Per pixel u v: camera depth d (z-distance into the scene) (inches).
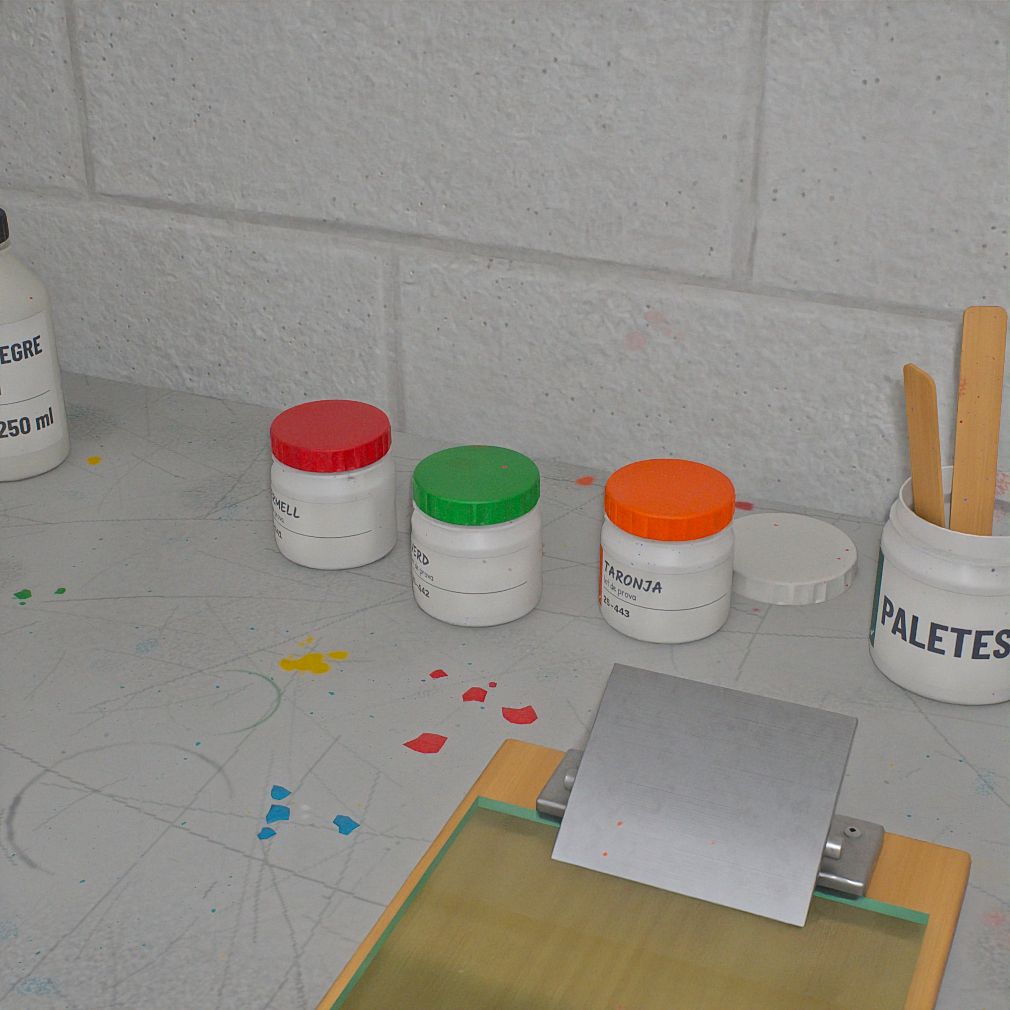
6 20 37.29
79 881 23.85
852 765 26.15
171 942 22.75
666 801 22.72
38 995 21.89
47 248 39.73
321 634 29.57
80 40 36.74
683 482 29.07
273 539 32.61
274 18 34.62
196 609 30.34
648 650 29.07
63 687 28.16
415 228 35.54
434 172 34.75
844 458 33.97
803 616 30.02
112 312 39.83
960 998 21.76
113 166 37.91
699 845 22.34
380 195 35.51
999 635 26.75
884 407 33.13
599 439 36.06
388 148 34.93
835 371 33.21
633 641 29.32
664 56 31.71
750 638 29.39
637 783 22.93
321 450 30.29
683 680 23.60
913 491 26.95
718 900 21.96
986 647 26.84
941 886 22.50
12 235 39.98
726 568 28.93
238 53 35.32
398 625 29.82
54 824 24.98
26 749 26.63
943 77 29.84
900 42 29.86
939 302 31.72
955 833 24.69
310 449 30.32
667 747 23.12
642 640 29.21
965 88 29.78
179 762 26.31
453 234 35.24
